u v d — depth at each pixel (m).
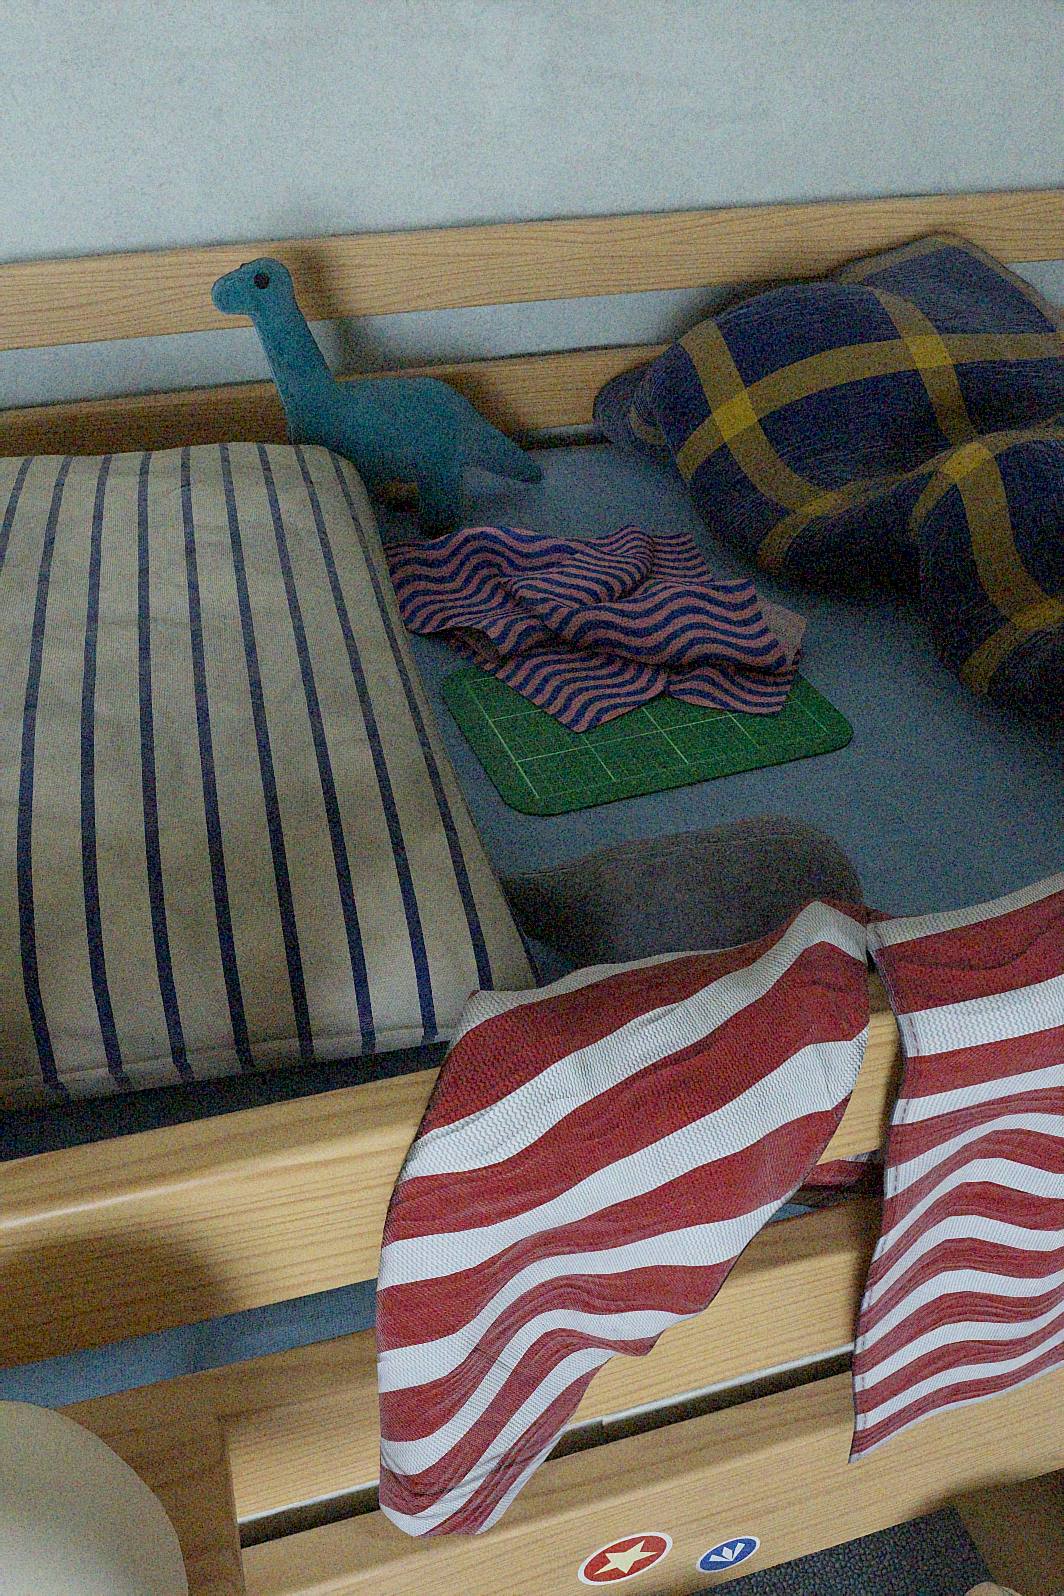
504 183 1.164
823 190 1.250
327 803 0.587
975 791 0.798
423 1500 0.409
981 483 0.844
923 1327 0.479
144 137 1.061
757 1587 1.314
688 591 0.904
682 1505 0.533
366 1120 0.352
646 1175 0.349
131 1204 0.335
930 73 1.213
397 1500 0.414
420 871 0.576
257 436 1.170
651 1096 0.350
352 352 1.213
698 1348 0.463
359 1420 0.427
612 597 0.956
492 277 1.148
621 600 0.903
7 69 1.006
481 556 1.020
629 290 1.190
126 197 1.083
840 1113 0.361
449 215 1.166
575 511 1.119
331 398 0.985
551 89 1.129
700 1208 0.354
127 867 0.550
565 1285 0.385
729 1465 0.526
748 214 1.180
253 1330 0.511
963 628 0.839
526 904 0.643
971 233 1.252
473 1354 0.385
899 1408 0.502
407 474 1.034
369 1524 0.506
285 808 0.582
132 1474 0.305
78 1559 0.267
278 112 1.079
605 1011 0.360
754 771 0.814
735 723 0.854
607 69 1.132
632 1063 0.352
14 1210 0.329
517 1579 0.530
